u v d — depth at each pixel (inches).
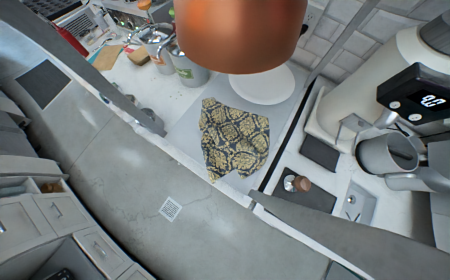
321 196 16.01
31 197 30.21
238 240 43.43
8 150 36.90
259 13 3.19
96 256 29.66
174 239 43.30
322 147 17.81
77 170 51.13
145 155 54.09
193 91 22.03
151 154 54.27
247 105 18.56
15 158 36.10
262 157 15.12
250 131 17.07
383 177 16.83
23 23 3.70
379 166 14.73
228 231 44.50
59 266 26.68
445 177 13.33
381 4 11.78
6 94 67.79
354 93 12.23
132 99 17.25
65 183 44.93
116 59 25.39
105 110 62.08
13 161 34.92
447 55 6.64
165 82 22.78
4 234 22.86
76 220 35.03
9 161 34.21
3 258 20.74
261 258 41.20
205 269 39.94
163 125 19.43
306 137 18.37
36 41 4.03
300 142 18.89
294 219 4.95
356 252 2.23
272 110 18.29
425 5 10.66
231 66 4.58
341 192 16.32
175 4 3.84
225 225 45.21
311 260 40.33
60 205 34.98
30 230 24.95
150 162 53.07
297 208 5.21
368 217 15.39
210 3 3.18
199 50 4.43
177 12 3.98
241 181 14.99
